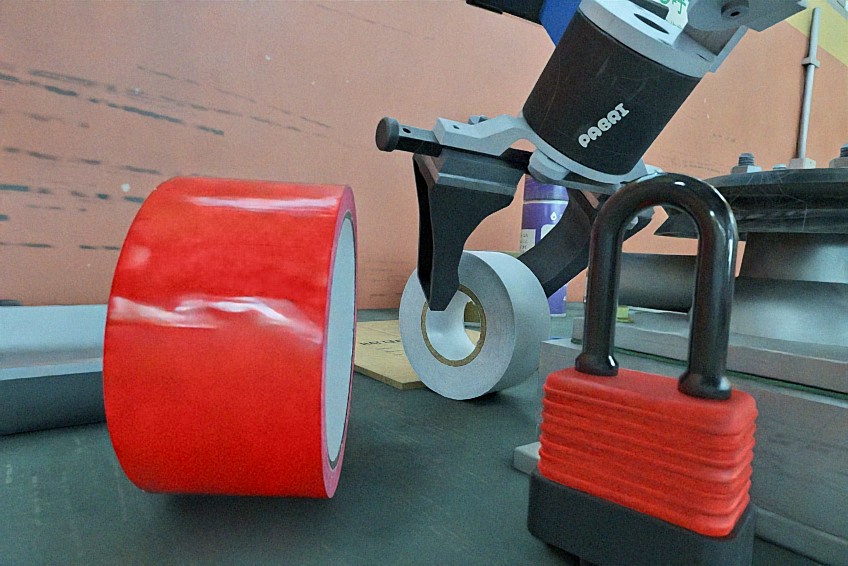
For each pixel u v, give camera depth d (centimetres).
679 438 12.0
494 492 18.5
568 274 29.9
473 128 22.6
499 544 15.3
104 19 50.3
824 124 161.9
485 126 22.6
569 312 76.9
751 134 133.6
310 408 13.4
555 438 14.0
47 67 48.1
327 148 65.0
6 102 46.6
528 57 84.3
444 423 25.5
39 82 47.8
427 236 27.7
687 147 115.8
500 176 23.4
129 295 13.2
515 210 85.6
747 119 131.5
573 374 14.3
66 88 49.0
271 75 60.1
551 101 21.9
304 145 63.2
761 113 135.8
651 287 26.0
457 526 16.2
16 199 47.5
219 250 13.7
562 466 13.8
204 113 56.2
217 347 13.1
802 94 150.1
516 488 18.9
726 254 12.3
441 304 28.5
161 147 54.1
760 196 18.8
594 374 14.2
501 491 18.6
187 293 13.3
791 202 18.3
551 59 22.3
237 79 57.9
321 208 14.9
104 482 17.9
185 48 54.6
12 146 47.1
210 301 13.2
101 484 17.7
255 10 58.5
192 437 13.6
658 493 12.3
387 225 71.1
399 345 42.5
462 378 29.2
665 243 113.9
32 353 34.7
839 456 14.8
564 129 21.7
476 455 21.8
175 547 14.4
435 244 24.9
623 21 19.2
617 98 20.4
